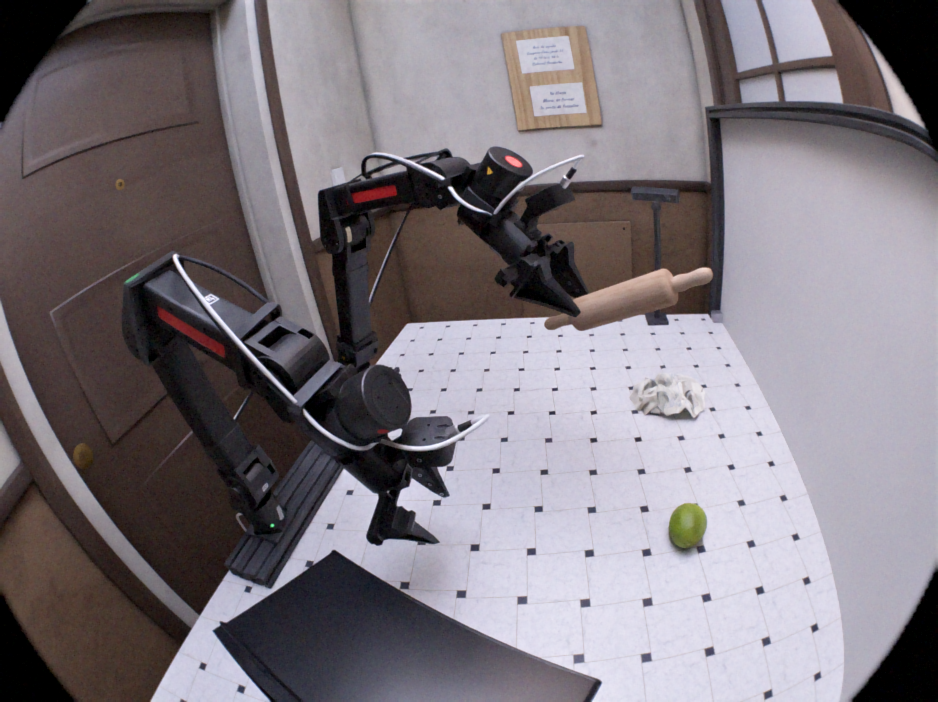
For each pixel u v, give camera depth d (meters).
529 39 1.320
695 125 1.339
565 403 0.849
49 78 0.347
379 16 1.381
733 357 0.871
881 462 0.299
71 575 0.442
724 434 0.670
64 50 0.338
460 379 0.995
